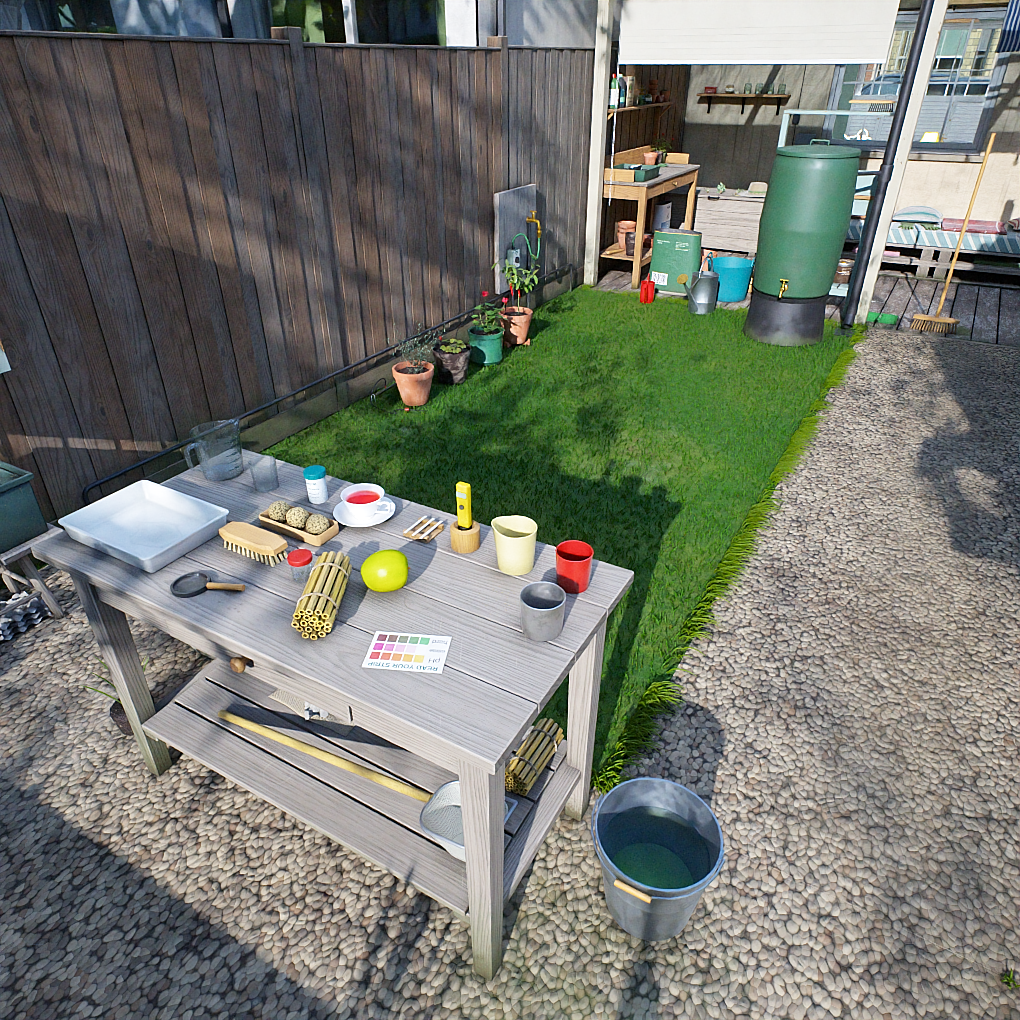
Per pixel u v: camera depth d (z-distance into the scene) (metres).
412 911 1.779
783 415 4.254
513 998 1.617
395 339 4.583
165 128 2.973
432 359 4.983
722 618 2.662
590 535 3.180
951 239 6.567
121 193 2.886
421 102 4.243
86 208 2.787
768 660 2.517
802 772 2.125
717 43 5.286
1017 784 2.097
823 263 4.988
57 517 2.993
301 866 1.877
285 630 1.462
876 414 4.257
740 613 2.730
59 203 2.707
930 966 1.681
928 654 2.547
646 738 2.201
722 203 7.529
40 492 2.914
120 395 3.099
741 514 3.329
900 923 1.761
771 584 2.881
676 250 6.228
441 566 1.646
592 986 1.638
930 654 2.547
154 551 1.690
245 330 3.565
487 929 1.539
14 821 1.993
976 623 2.687
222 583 1.568
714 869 1.596
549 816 1.767
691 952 1.700
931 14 4.685
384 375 4.578
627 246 6.573
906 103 4.796
